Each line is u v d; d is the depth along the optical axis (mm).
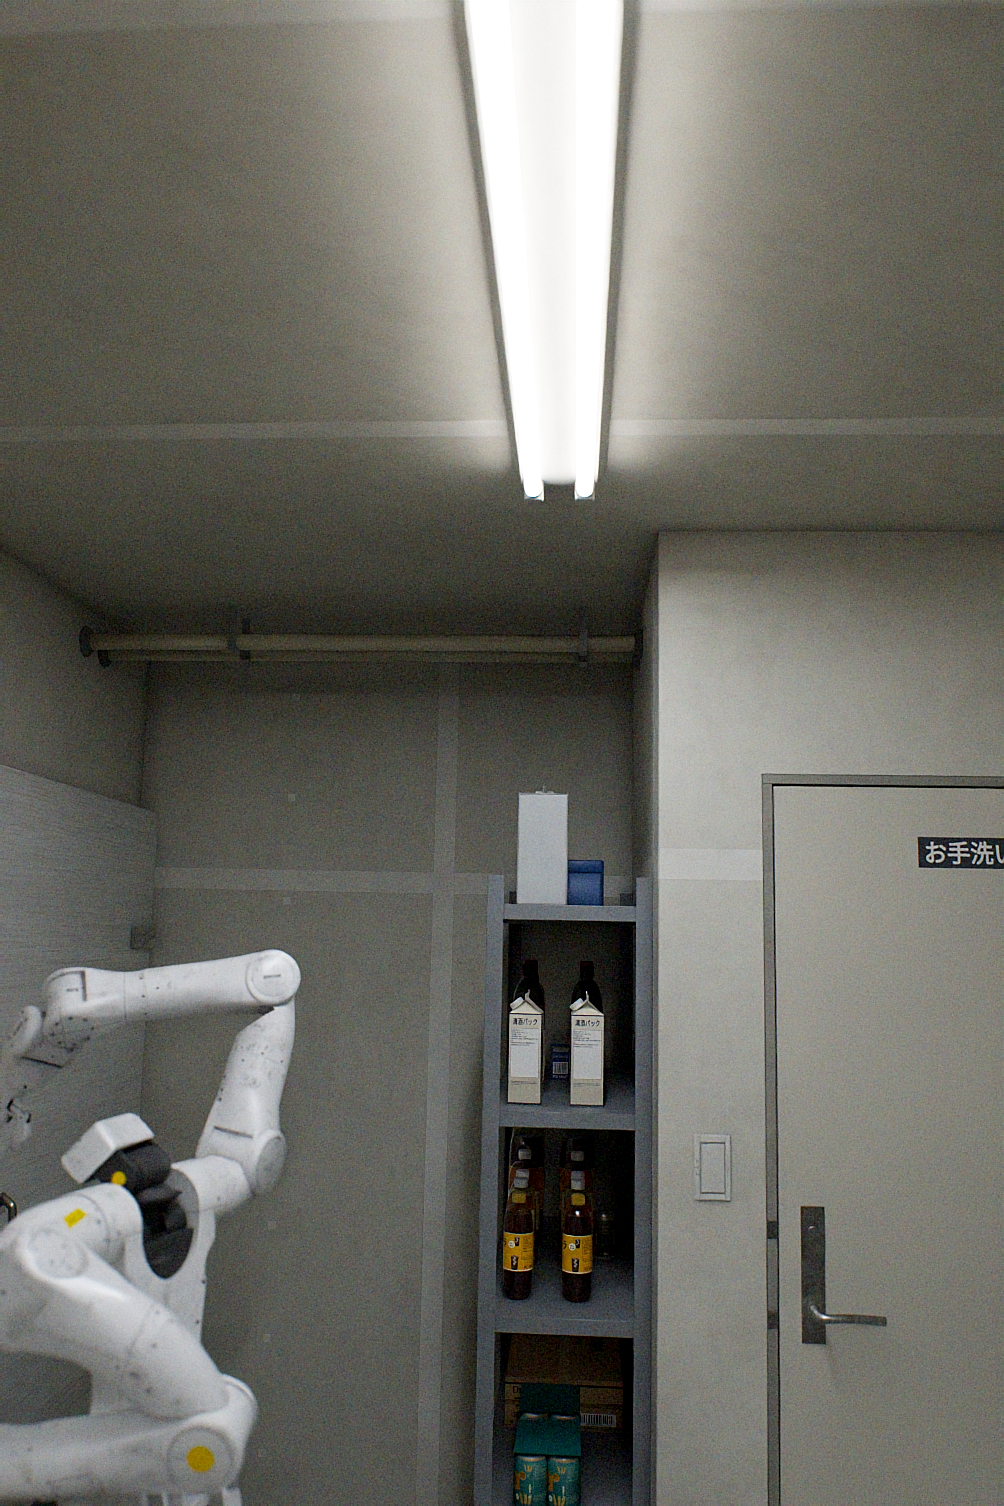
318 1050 3307
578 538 2446
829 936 2247
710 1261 2165
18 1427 1294
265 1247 3231
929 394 1765
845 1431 2107
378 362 1708
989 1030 2201
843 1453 2101
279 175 1285
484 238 1385
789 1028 2226
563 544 2485
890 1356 2122
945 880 2249
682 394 1787
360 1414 3146
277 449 2025
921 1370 2115
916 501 2195
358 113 1183
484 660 3087
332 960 3344
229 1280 3223
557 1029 3273
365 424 1917
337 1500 3115
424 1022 3300
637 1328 2298
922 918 2241
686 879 2278
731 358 1672
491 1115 2381
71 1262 1282
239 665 3500
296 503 2280
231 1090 1741
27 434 1979
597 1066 2469
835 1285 2148
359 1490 3115
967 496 2164
